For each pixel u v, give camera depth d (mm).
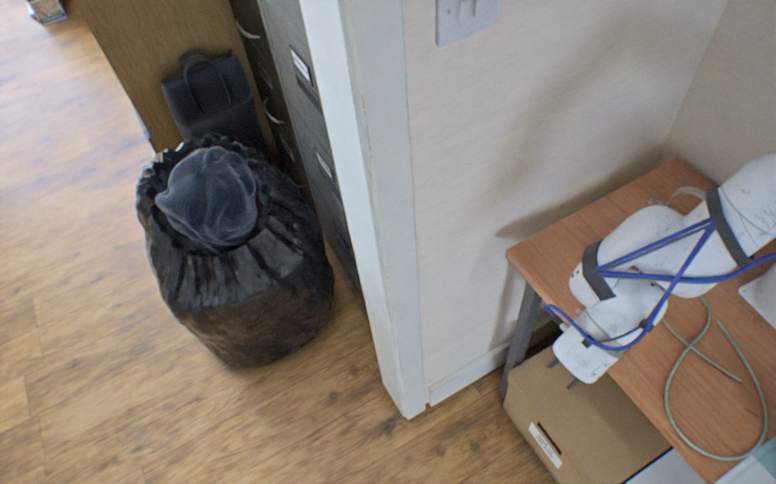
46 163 2349
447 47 654
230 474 1494
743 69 924
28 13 3192
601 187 1154
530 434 1430
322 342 1720
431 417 1549
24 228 2123
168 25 1575
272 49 1323
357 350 1694
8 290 1942
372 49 580
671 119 1098
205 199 1259
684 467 1172
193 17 1596
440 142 774
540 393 1300
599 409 1265
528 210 1056
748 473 745
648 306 671
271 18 1196
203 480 1490
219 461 1518
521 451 1472
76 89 2670
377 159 708
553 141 926
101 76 2720
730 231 569
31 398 1678
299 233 1419
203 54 1693
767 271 899
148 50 1597
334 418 1569
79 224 2112
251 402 1617
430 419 1546
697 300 914
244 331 1445
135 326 1809
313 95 1166
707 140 1056
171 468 1516
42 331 1825
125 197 2182
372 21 555
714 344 864
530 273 973
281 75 1374
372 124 659
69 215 2146
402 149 719
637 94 959
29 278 1968
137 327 1806
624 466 1184
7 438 1604
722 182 1069
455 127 768
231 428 1574
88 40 2943
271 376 1663
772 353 847
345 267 1853
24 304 1899
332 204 1547
